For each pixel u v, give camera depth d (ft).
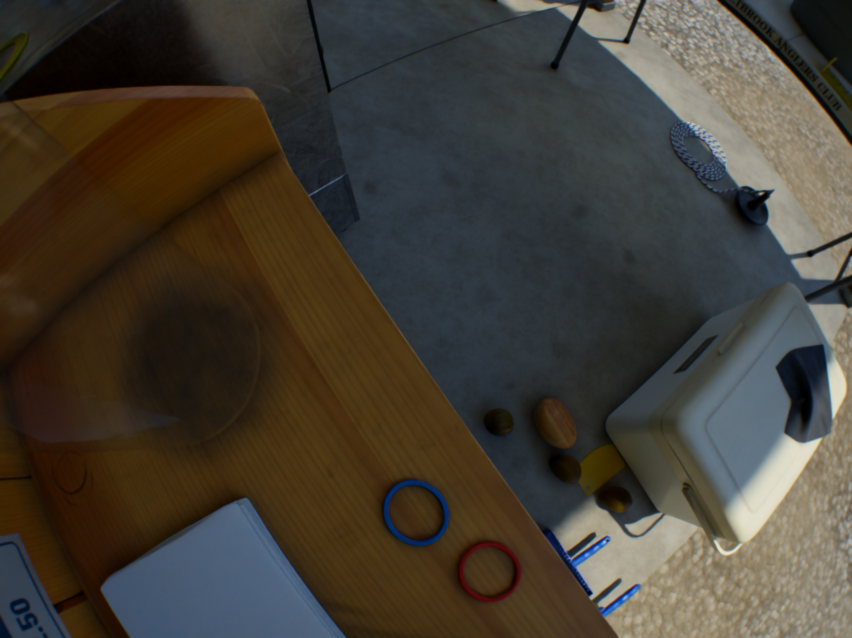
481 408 3.522
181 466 1.002
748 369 2.408
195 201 1.193
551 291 3.807
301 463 1.023
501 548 0.968
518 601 0.945
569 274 3.858
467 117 4.294
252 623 0.856
